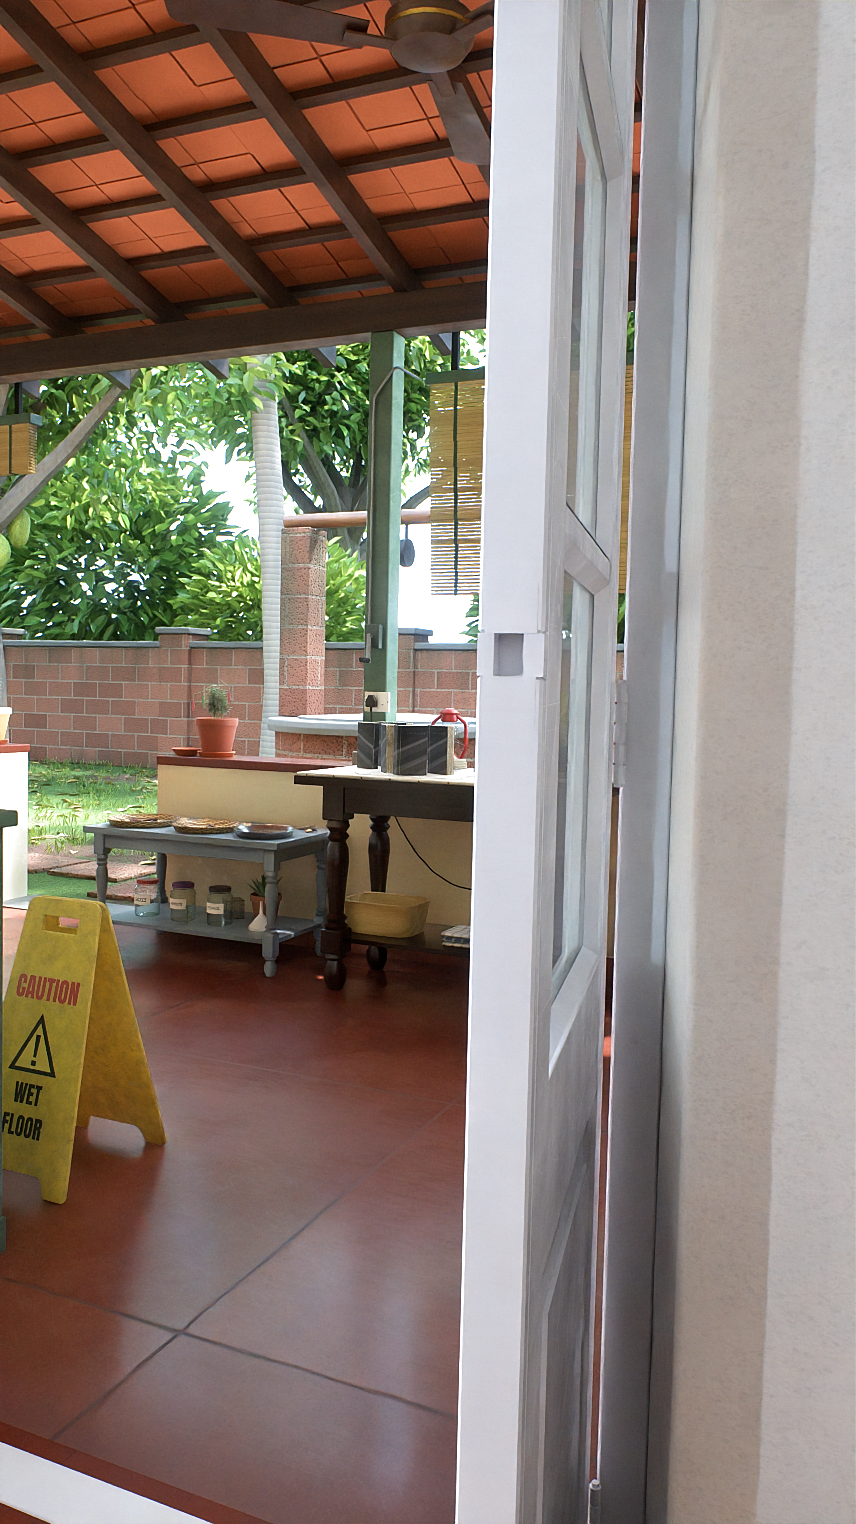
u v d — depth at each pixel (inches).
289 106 147.04
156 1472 62.52
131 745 574.19
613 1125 44.82
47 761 581.94
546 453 24.60
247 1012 150.56
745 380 29.86
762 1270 30.64
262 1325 77.10
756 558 29.94
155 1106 105.32
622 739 43.61
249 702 544.37
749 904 30.38
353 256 183.45
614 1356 45.20
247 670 544.08
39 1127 96.49
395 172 161.45
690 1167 31.33
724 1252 31.04
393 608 185.82
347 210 162.65
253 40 140.43
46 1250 86.54
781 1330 30.50
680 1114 31.95
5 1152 97.28
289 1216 93.02
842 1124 29.64
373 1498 60.91
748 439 29.89
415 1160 104.64
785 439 29.51
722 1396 31.23
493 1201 25.70
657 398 42.93
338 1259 86.23
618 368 40.86
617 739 43.64
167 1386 70.18
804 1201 30.12
